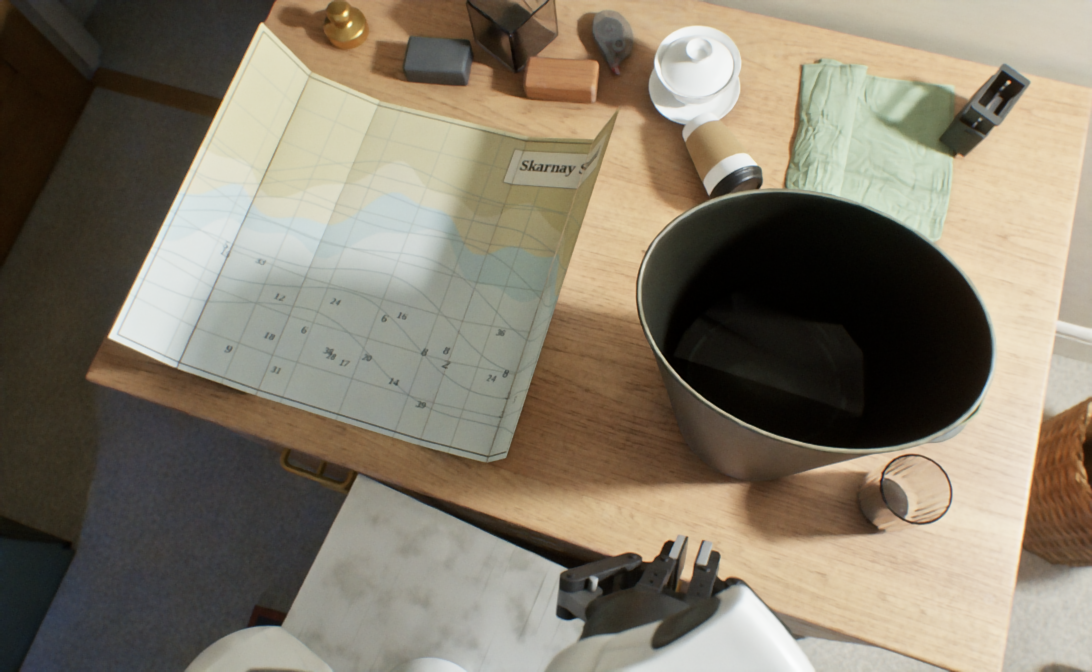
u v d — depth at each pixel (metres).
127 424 1.797
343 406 0.942
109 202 1.971
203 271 0.951
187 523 1.721
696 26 0.992
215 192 0.951
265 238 0.992
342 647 0.907
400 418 0.934
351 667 0.900
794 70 1.041
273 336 0.972
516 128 1.041
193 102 2.039
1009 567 0.845
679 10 1.080
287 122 1.027
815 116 1.003
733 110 1.029
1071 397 1.684
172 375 0.969
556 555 1.653
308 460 1.335
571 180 0.982
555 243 0.956
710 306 0.845
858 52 1.043
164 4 2.144
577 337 0.951
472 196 1.014
